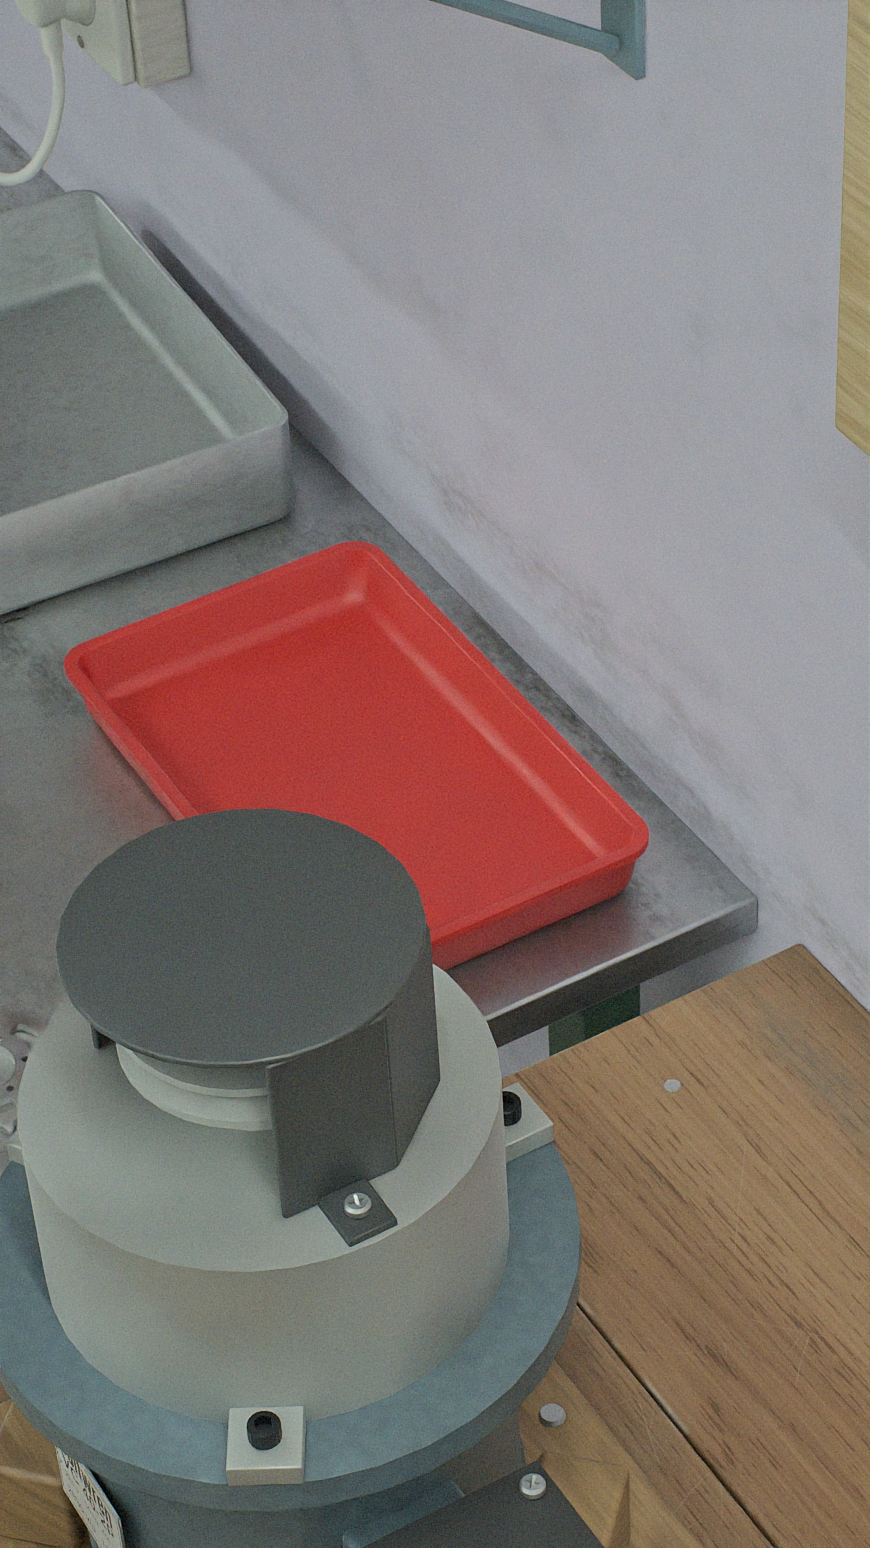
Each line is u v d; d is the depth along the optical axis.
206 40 1.612
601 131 1.301
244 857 1.017
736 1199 1.301
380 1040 0.975
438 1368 1.041
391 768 1.490
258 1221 0.998
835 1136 1.322
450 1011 1.058
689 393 1.316
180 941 0.992
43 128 1.861
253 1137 1.023
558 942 1.410
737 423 1.291
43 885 1.452
